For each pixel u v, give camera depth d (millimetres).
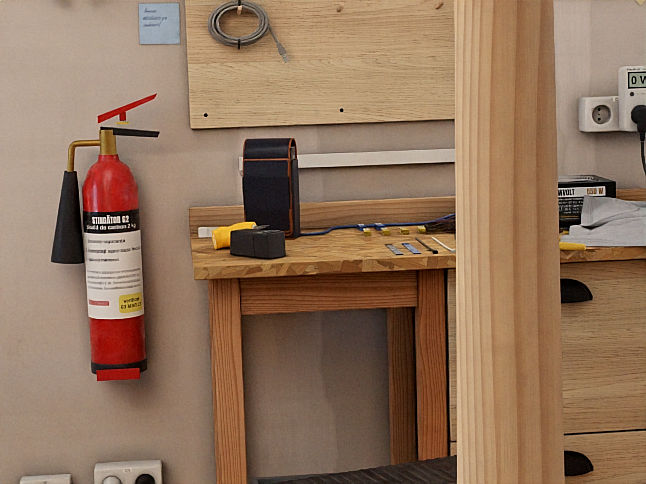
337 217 2840
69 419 2866
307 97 2816
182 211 2835
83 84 2783
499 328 393
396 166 2868
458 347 405
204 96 2795
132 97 2796
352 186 2864
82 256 2751
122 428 2879
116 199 2704
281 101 2812
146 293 2849
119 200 2707
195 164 2826
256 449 2913
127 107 2722
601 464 2555
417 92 2837
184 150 2820
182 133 2816
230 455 2488
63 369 2851
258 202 2679
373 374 2918
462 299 400
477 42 386
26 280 2821
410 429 2871
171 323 2862
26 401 2852
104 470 2839
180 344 2869
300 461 2926
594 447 2550
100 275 2722
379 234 2726
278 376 2898
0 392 2844
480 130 388
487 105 387
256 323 2880
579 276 2506
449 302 2488
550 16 389
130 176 2732
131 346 2749
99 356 2750
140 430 2883
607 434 2549
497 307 392
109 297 2725
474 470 402
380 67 2823
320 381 2909
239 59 2793
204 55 2785
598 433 2548
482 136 388
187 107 2810
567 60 2876
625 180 2921
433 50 2830
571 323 2515
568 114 2891
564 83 2882
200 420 2894
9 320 2828
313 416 2917
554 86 394
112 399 2869
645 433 2556
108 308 2728
